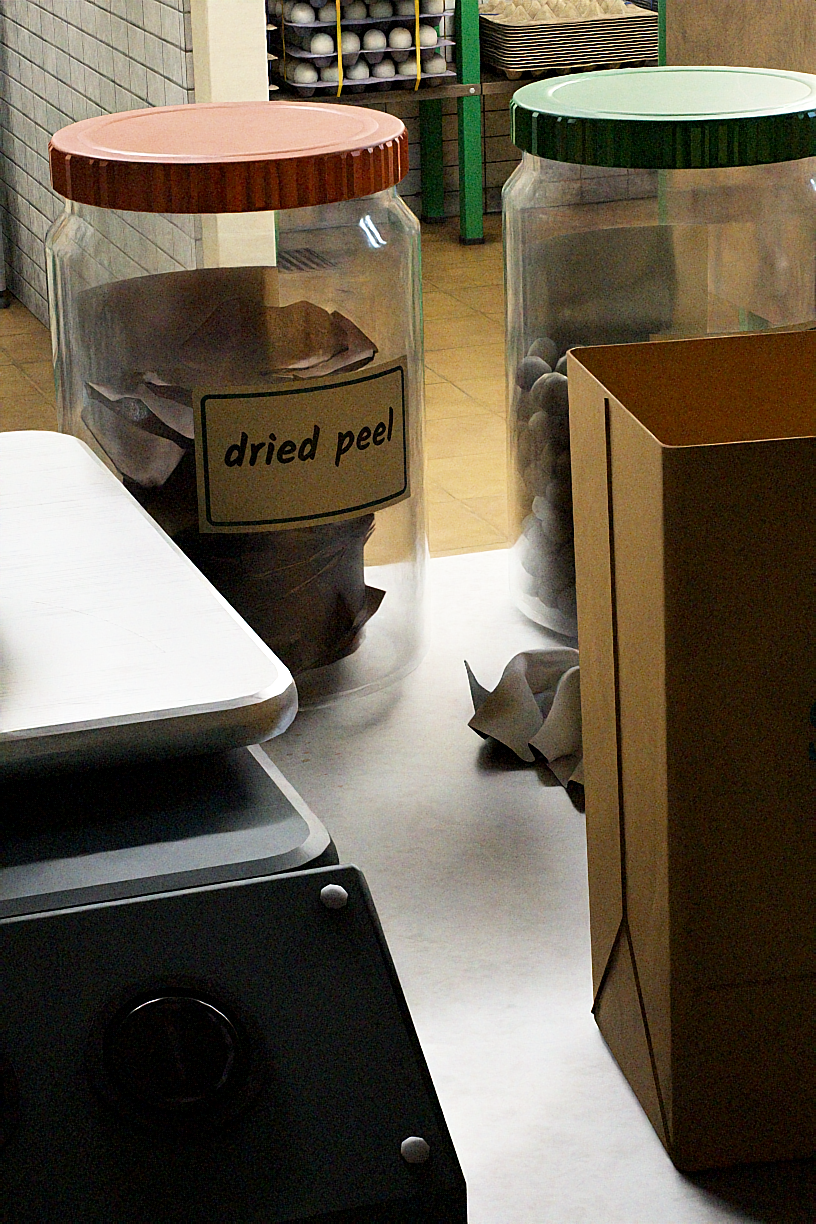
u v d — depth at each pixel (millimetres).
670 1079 640
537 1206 634
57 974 599
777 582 600
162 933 609
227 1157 580
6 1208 566
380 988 609
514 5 5637
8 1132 574
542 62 5471
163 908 613
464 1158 654
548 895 784
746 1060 637
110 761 653
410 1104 593
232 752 686
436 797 850
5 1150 573
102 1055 588
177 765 679
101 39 4350
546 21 5450
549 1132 664
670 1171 646
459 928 766
